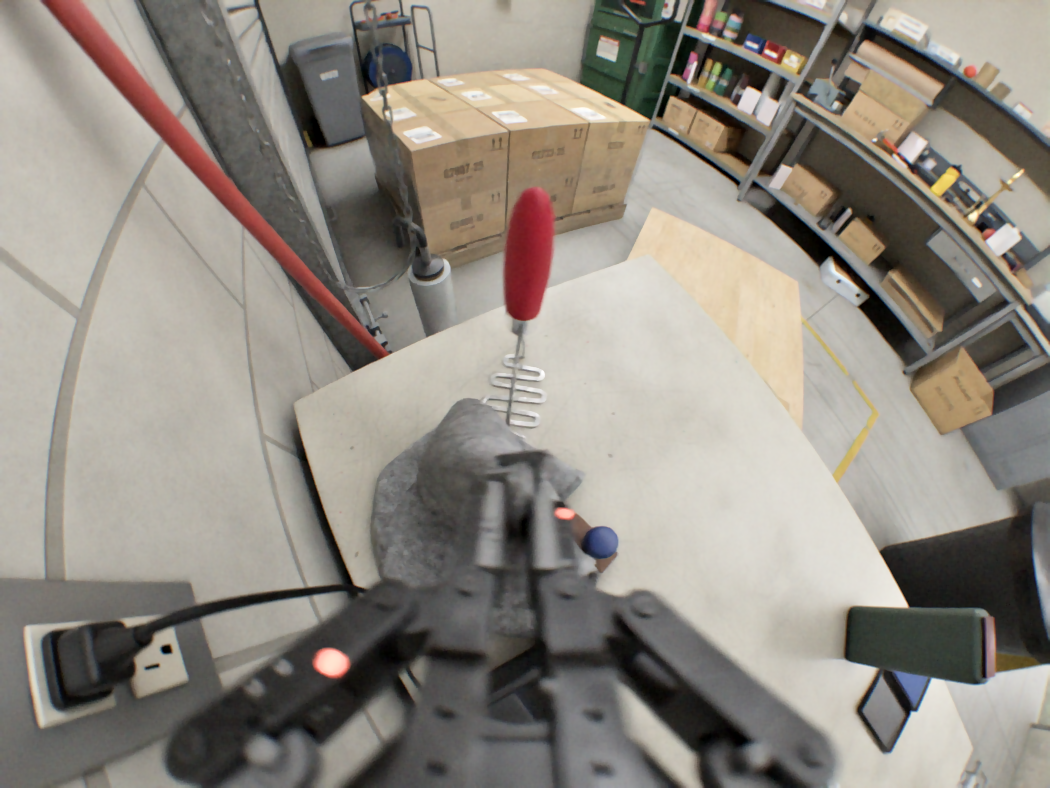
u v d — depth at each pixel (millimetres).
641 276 505
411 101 1176
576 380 409
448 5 1770
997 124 740
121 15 121
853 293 1735
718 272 1509
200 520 156
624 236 1729
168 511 133
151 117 138
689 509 350
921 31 730
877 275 1626
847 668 264
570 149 1243
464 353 413
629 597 71
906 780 180
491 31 2108
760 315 1409
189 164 186
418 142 964
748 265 1579
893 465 1252
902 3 773
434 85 1305
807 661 272
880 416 1382
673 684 65
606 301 472
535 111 1168
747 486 366
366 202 1719
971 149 942
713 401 415
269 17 1250
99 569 77
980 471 1296
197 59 245
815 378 1434
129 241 155
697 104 2321
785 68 1434
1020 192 798
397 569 276
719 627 292
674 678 55
